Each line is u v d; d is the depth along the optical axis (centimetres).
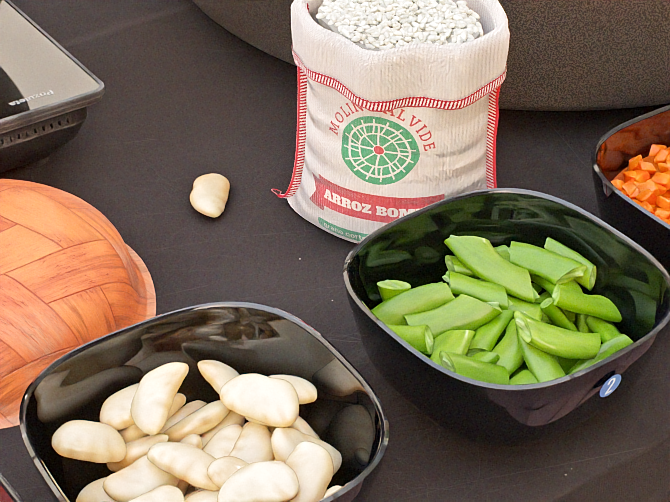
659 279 72.5
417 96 77.9
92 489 65.3
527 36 89.8
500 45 77.8
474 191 78.0
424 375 67.3
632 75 92.1
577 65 91.1
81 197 90.1
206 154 94.2
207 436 68.1
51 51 92.7
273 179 91.8
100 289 76.5
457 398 66.6
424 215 76.7
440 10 80.1
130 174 92.3
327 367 67.8
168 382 67.0
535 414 66.7
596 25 89.1
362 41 77.7
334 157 82.0
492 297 74.4
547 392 65.6
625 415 73.9
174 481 65.2
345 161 81.6
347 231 84.6
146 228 87.4
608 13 88.6
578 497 70.6
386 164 80.8
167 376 67.4
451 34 78.8
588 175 92.3
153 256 85.1
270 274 83.7
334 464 66.0
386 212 82.7
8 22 96.0
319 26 78.0
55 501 60.5
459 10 80.2
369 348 71.8
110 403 67.8
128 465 66.5
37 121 87.2
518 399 65.5
